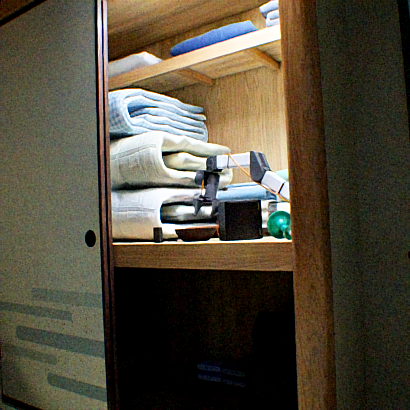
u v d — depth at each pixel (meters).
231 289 2.492
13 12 2.181
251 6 2.397
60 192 1.948
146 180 1.968
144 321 2.865
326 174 1.322
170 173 1.950
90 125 1.840
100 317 1.793
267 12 1.972
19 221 2.132
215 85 2.570
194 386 2.319
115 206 2.002
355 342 1.599
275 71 2.350
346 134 1.645
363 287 1.721
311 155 1.270
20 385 2.127
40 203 2.033
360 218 1.732
